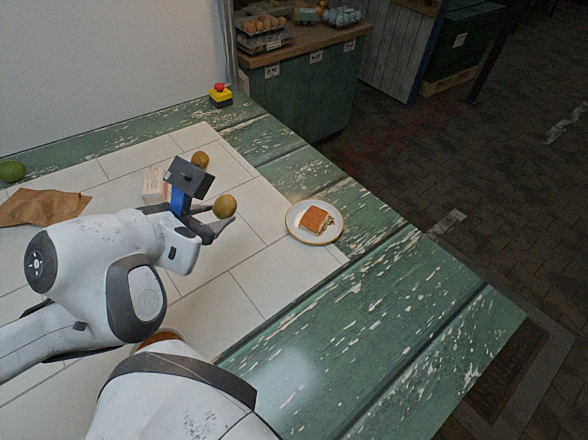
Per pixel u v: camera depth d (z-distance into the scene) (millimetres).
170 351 320
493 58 2902
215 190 987
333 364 674
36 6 875
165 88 1225
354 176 2387
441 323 747
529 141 2811
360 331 723
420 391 650
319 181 1041
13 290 742
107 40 1019
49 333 428
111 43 1030
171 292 759
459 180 2422
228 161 1080
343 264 837
